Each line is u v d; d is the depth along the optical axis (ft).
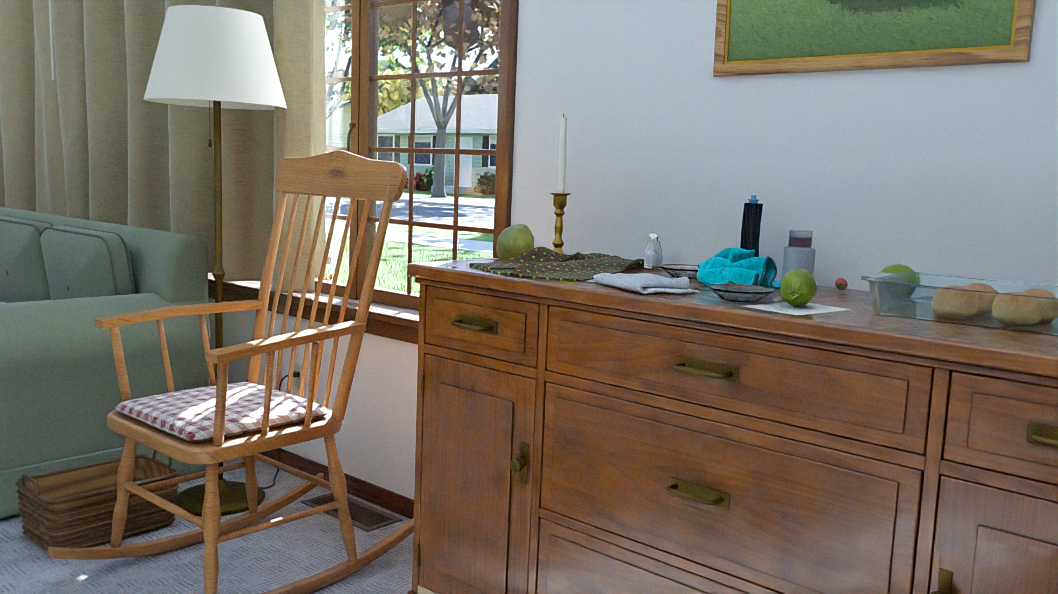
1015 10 5.389
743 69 6.525
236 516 9.256
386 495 9.563
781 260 6.506
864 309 5.134
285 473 10.579
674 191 7.040
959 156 5.688
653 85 7.092
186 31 8.553
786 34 6.317
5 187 14.252
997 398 4.154
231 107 9.747
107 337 9.380
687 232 6.992
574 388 5.791
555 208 7.060
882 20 5.891
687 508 5.279
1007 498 4.173
